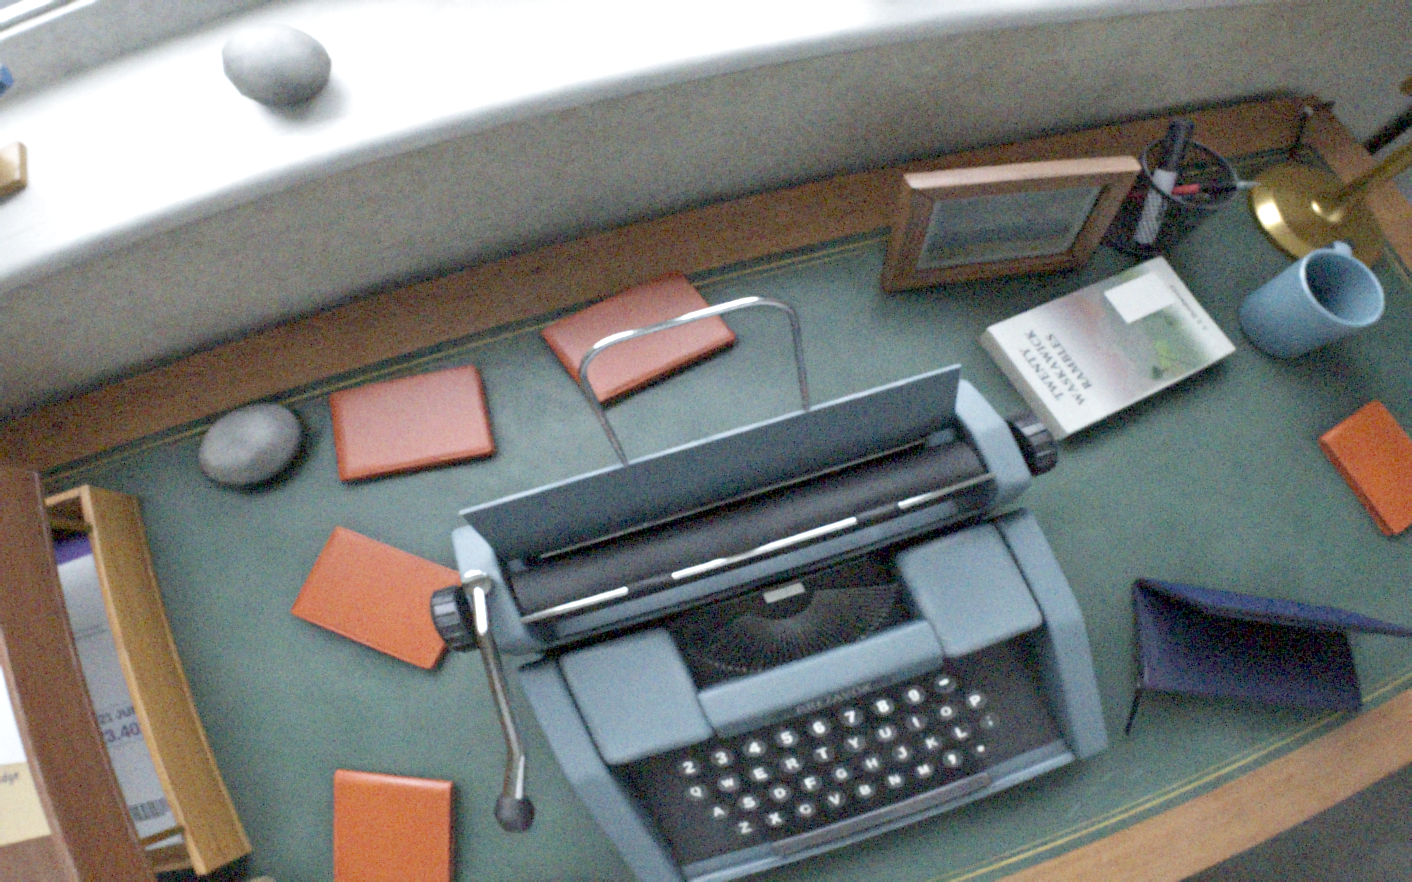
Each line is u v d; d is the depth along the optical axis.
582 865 0.469
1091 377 0.548
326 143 0.401
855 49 0.442
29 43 0.393
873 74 0.522
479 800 0.482
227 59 0.378
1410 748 0.479
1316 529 0.534
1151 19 0.518
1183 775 0.481
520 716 0.500
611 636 0.493
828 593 0.458
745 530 0.403
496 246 0.620
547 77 0.413
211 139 0.405
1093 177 0.485
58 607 0.410
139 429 0.564
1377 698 0.492
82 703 0.391
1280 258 0.608
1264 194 0.613
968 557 0.434
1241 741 0.487
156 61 0.430
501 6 0.434
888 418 0.407
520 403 0.568
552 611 0.384
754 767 0.423
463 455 0.545
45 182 0.401
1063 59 0.554
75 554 0.520
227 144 0.404
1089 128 0.689
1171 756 0.486
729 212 0.617
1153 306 0.565
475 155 0.491
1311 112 0.653
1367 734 0.484
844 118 0.574
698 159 0.579
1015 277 0.599
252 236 0.491
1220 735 0.489
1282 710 0.493
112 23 0.408
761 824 0.452
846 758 0.458
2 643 0.353
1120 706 0.498
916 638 0.421
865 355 0.578
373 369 0.577
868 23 0.427
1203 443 0.556
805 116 0.557
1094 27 0.516
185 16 0.428
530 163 0.520
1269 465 0.551
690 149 0.562
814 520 0.405
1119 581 0.525
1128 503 0.543
